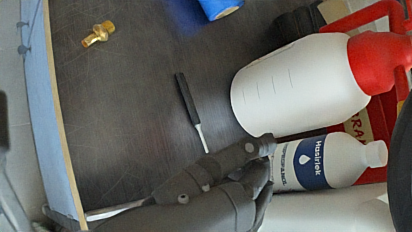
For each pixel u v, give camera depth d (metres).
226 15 0.545
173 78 0.451
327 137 0.394
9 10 1.068
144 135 0.406
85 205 0.341
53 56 0.353
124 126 0.392
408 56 0.314
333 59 0.361
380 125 0.552
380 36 0.333
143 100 0.416
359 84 0.355
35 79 0.703
